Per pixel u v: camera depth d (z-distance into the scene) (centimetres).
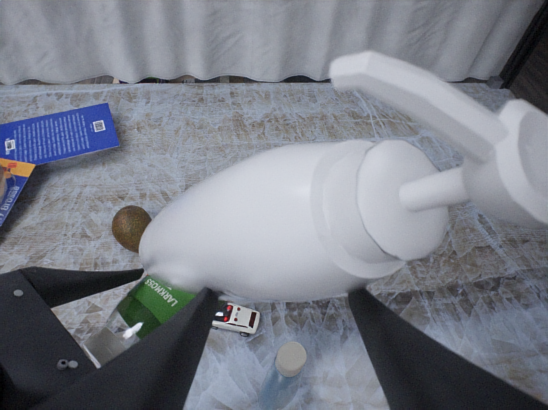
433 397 7.8
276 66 103.1
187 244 14.5
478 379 8.1
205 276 14.4
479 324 64.8
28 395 21.2
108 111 89.2
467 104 6.3
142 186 80.4
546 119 7.1
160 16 91.5
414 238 9.9
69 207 76.0
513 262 73.1
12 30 91.7
